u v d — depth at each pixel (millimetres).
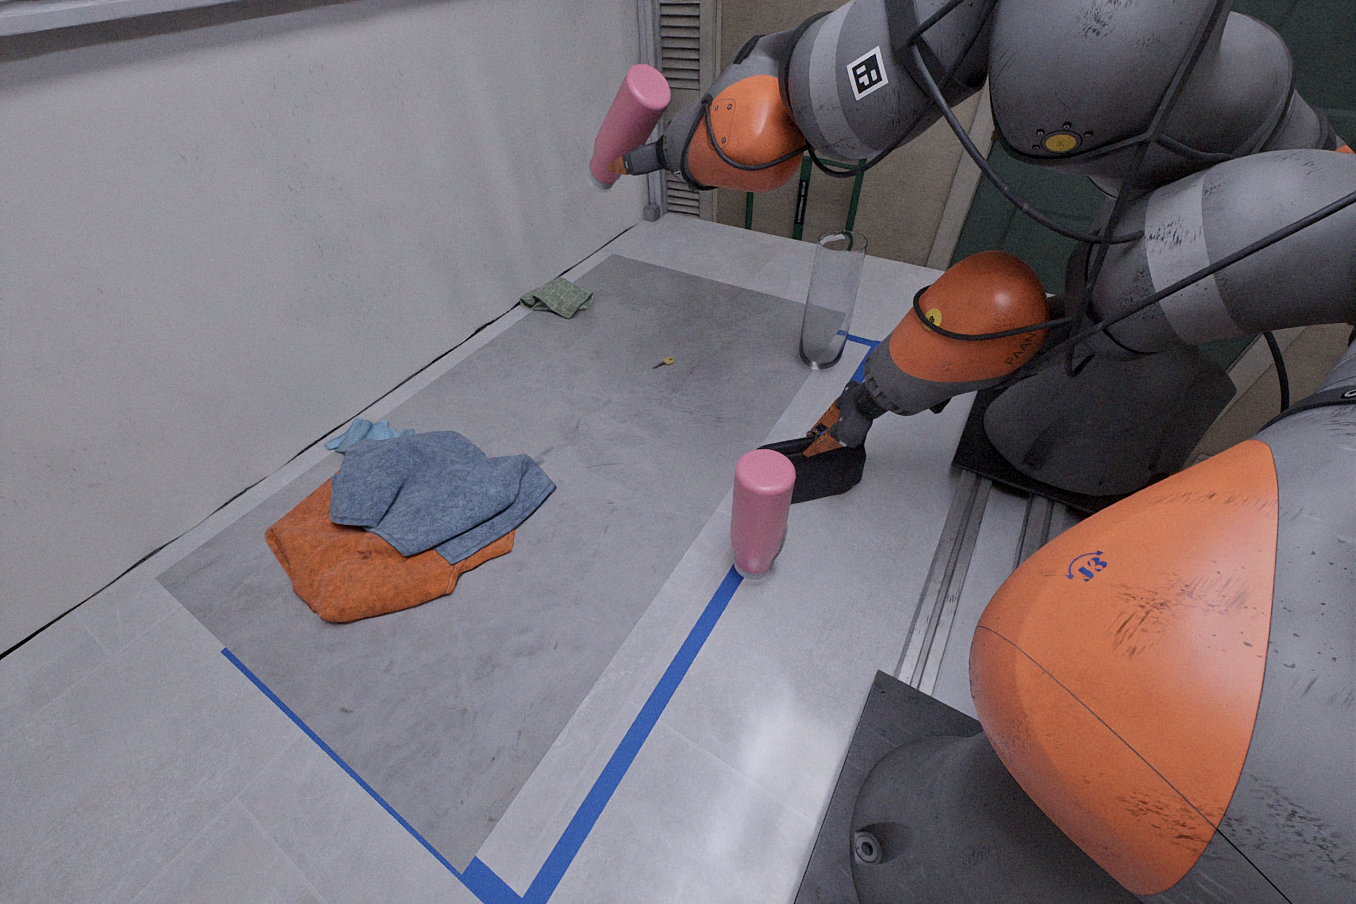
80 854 585
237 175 782
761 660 698
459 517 828
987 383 596
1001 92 382
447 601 777
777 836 568
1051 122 369
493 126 1106
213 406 856
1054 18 339
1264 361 1589
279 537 823
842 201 1955
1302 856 183
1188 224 401
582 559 816
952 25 438
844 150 549
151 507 834
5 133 596
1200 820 201
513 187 1204
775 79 639
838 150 552
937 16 405
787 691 669
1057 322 502
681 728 645
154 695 702
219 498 919
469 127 1067
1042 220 407
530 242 1306
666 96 787
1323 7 1170
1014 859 345
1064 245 1686
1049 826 342
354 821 594
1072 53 338
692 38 1770
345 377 1032
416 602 763
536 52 1130
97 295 701
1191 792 203
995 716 268
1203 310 411
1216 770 199
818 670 685
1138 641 227
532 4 1082
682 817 583
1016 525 824
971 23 437
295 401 970
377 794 611
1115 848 226
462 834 581
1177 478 274
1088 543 267
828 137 540
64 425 717
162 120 695
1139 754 215
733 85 640
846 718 645
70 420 721
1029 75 360
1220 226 386
